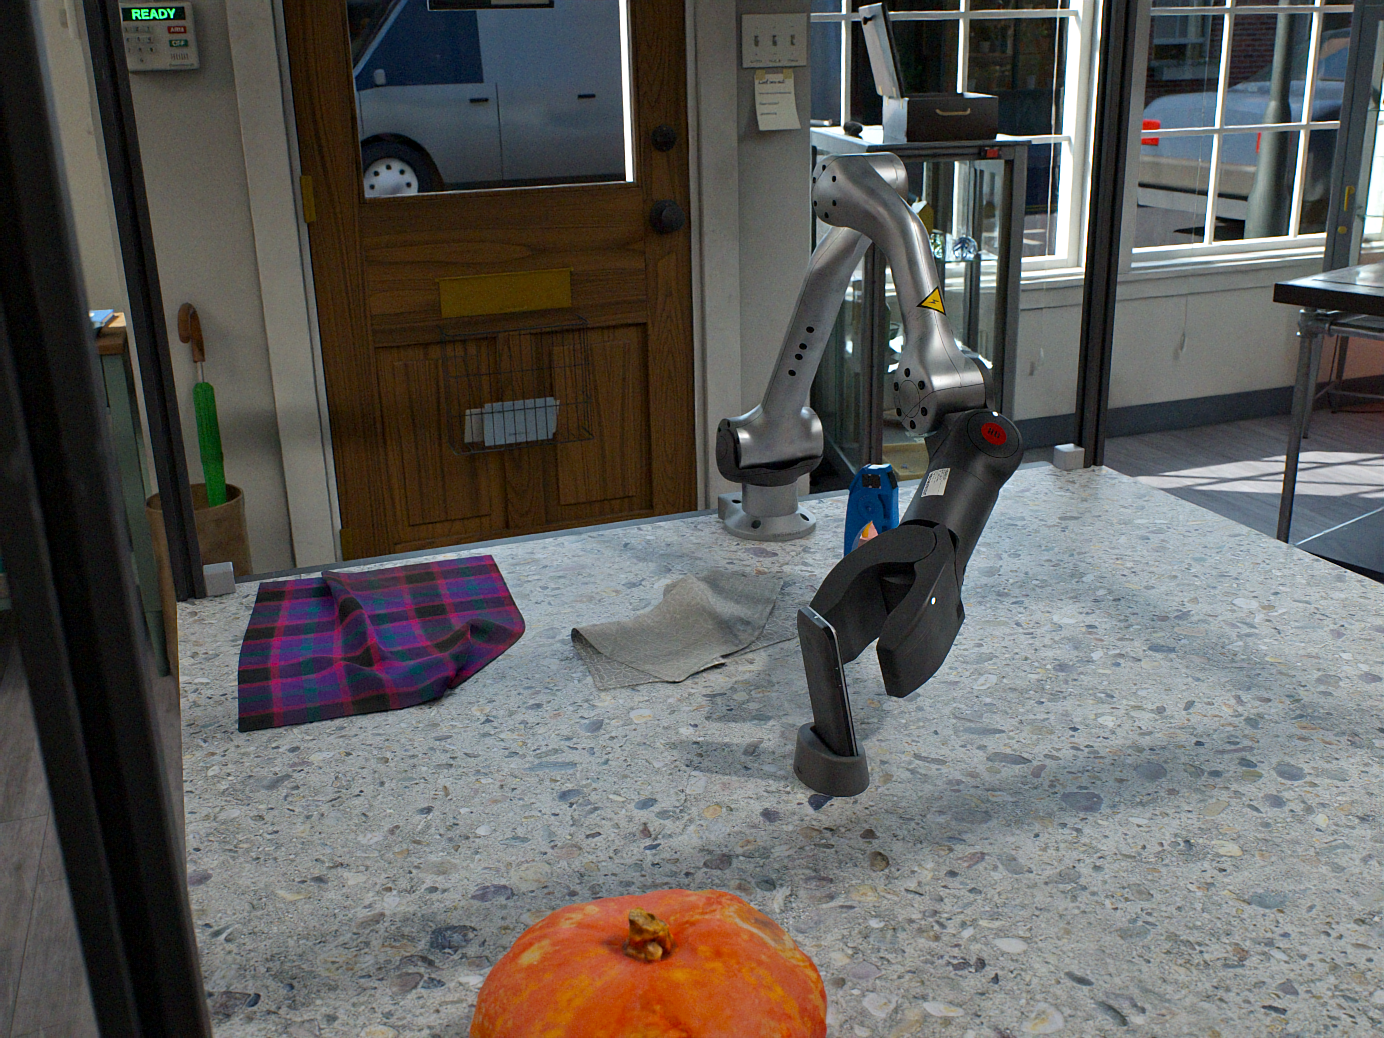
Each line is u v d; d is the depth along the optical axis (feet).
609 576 4.764
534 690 3.926
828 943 2.782
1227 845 3.079
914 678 3.465
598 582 4.713
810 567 4.796
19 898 7.734
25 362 1.151
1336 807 3.217
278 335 9.839
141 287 4.325
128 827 1.284
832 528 5.177
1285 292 9.510
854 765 3.312
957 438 3.798
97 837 1.274
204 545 9.406
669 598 4.350
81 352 1.143
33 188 1.094
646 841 3.160
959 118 11.178
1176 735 3.571
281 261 9.694
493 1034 2.190
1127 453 15.480
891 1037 2.512
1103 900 2.895
